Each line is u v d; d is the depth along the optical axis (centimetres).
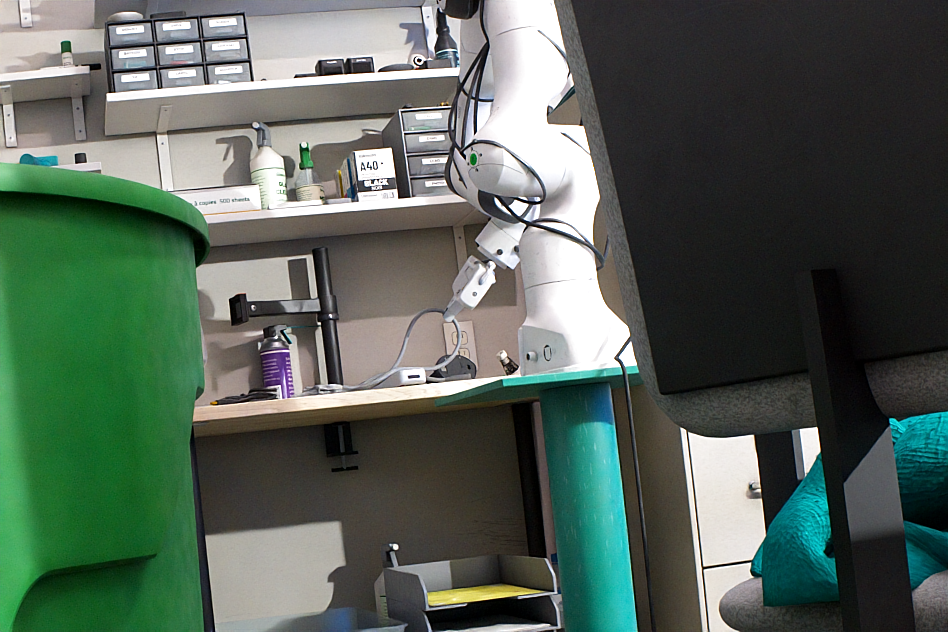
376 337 298.7
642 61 90.5
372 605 294.9
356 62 288.8
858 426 79.1
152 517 81.9
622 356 179.4
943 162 71.3
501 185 188.2
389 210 276.7
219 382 296.0
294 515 295.2
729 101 84.4
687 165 88.8
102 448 78.5
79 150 297.3
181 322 88.6
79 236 78.6
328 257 292.5
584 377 174.8
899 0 71.6
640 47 90.4
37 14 298.7
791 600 88.2
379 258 299.9
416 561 296.2
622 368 172.0
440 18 294.8
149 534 81.5
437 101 295.7
